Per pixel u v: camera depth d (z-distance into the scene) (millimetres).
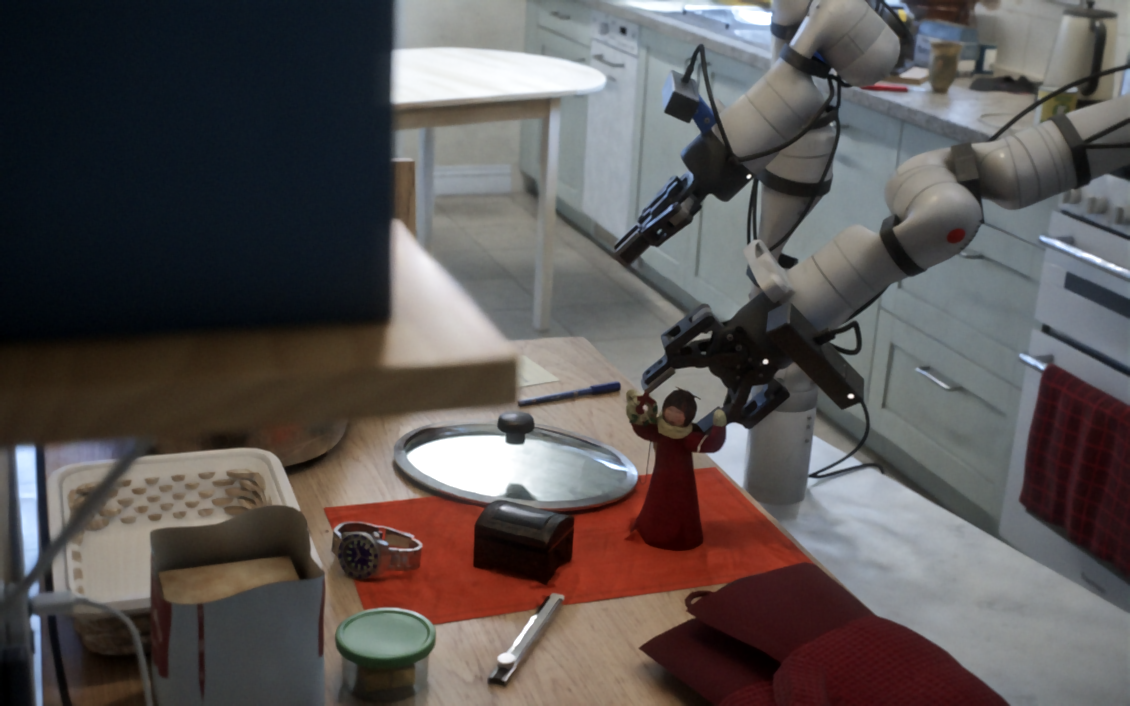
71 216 445
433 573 1421
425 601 1369
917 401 3380
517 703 1220
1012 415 3035
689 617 1369
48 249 446
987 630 1757
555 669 1272
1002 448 3075
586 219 5537
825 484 2133
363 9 454
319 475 1620
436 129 5884
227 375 439
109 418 429
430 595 1381
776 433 2022
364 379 452
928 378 3254
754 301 1438
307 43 452
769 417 2020
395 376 455
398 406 459
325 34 453
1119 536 2598
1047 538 2903
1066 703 1615
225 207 460
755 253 1420
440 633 1319
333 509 1541
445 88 4071
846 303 1406
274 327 479
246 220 464
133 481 1464
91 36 430
